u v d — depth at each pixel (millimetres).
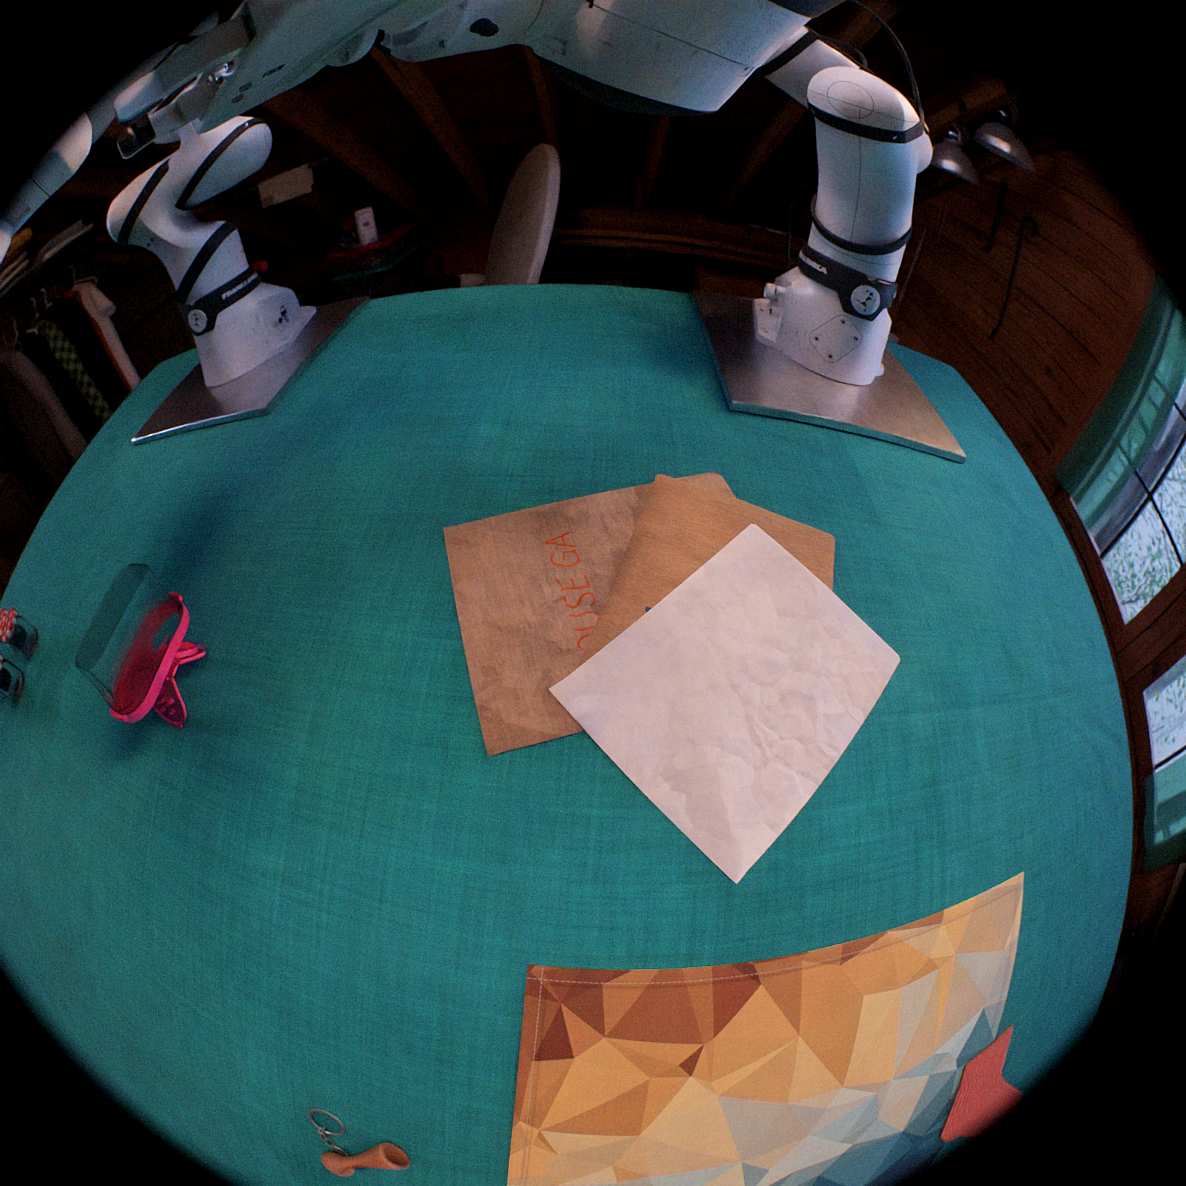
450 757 237
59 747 206
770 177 1503
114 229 190
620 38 81
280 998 147
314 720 246
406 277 2190
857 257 306
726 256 1939
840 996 146
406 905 191
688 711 247
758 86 755
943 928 154
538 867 206
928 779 214
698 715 246
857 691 249
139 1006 100
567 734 243
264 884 188
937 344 1296
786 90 211
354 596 293
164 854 184
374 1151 77
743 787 223
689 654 265
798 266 382
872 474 359
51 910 110
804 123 915
